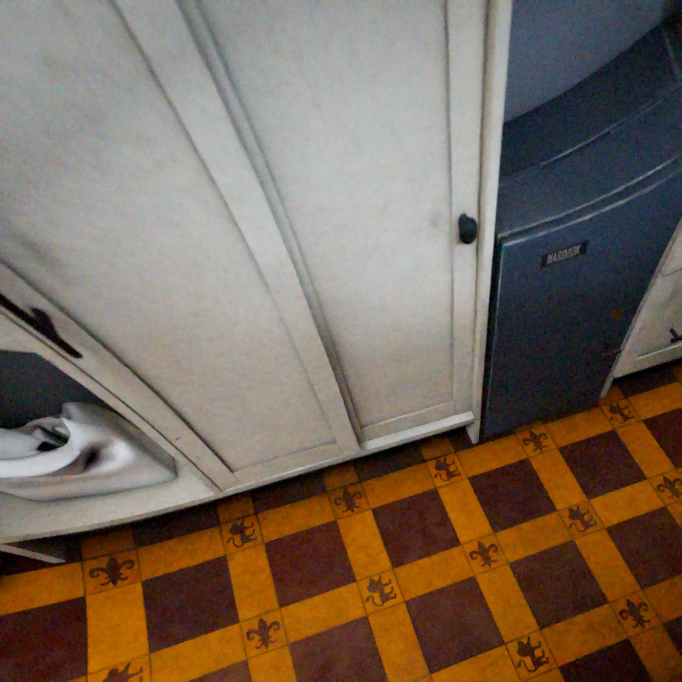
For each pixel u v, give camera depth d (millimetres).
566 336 1032
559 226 795
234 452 968
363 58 603
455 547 1136
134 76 563
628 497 1209
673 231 914
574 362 1128
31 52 556
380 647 1027
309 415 953
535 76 865
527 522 1171
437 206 714
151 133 582
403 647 1028
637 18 901
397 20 600
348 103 615
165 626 1038
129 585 1077
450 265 796
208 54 571
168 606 1057
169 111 575
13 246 636
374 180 663
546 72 870
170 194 609
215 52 571
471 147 676
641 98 876
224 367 786
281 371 832
